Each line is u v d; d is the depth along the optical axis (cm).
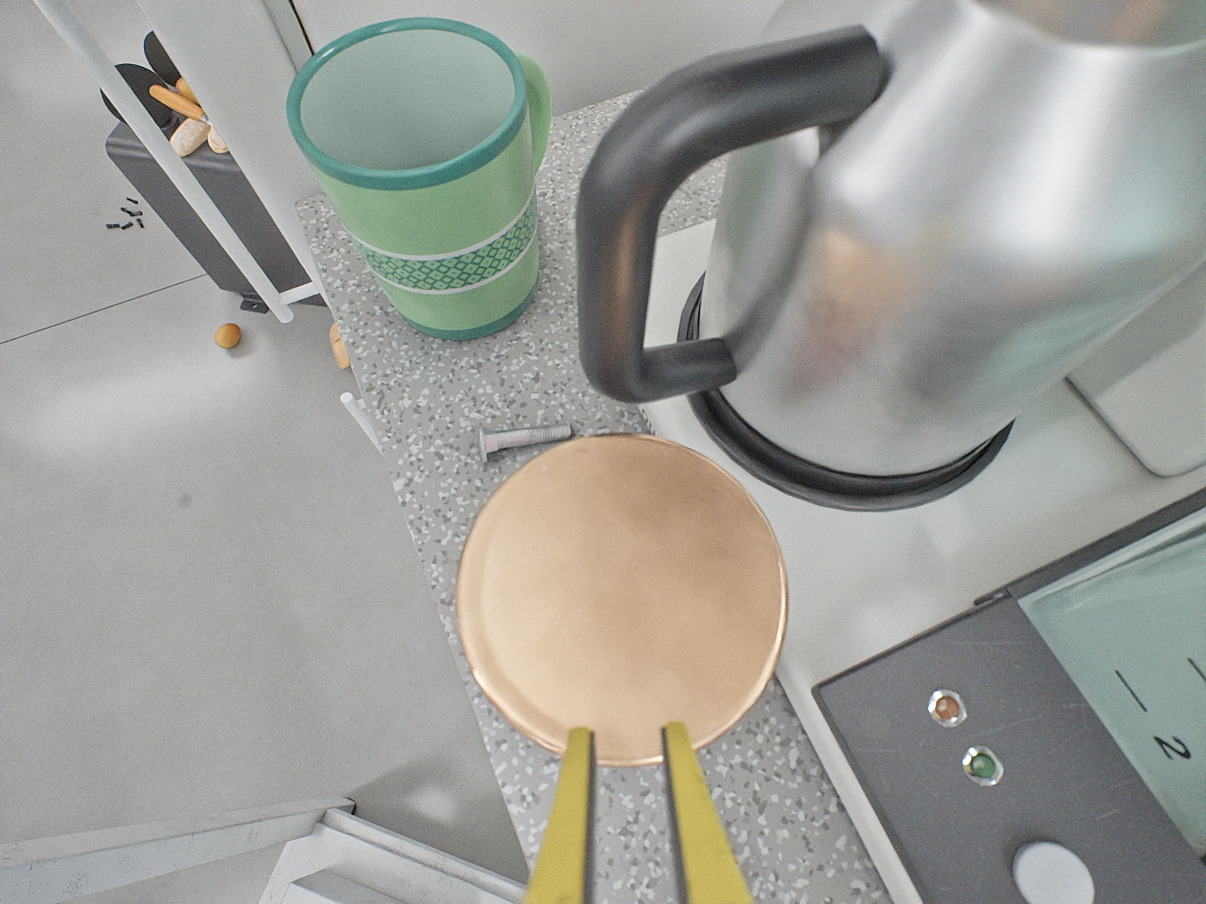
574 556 17.5
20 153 168.5
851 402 19.7
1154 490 25.0
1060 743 18.9
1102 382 25.3
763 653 16.3
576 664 16.3
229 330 138.6
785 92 12.9
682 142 12.8
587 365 19.4
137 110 35.4
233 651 113.7
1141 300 15.2
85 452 130.8
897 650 20.8
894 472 23.3
